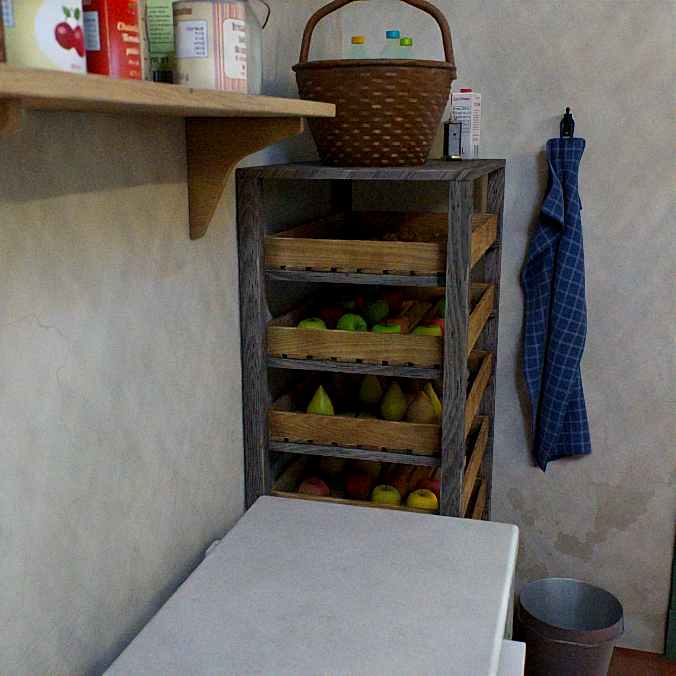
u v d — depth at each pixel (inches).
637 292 97.82
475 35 96.25
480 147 98.80
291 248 73.46
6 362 44.00
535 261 98.86
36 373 46.51
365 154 72.41
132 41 41.10
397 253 71.09
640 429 101.21
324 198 97.21
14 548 45.66
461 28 96.48
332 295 95.76
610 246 97.47
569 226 94.42
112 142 52.60
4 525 44.71
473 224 95.90
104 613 55.19
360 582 57.30
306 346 75.13
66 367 49.23
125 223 54.65
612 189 96.05
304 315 86.10
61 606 50.35
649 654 106.54
